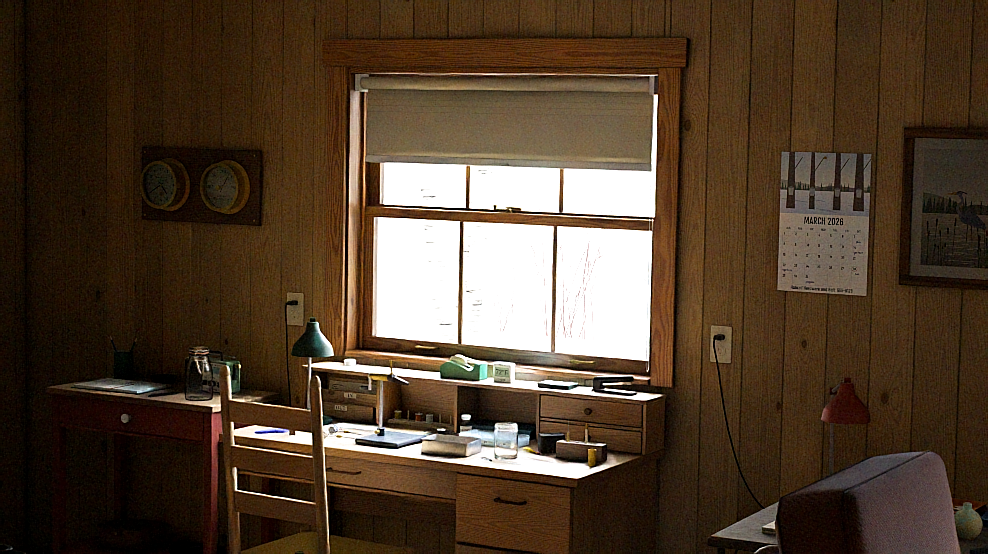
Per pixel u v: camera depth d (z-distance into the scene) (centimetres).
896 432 555.2
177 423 641.3
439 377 617.9
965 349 543.2
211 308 680.4
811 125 562.1
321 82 649.8
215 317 679.7
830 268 561.6
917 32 544.2
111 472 709.5
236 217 669.5
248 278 671.1
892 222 551.6
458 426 612.3
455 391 610.7
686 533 591.5
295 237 659.7
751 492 572.4
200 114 677.1
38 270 721.3
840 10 555.3
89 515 716.4
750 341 576.4
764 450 576.5
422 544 641.4
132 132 693.5
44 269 719.8
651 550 590.9
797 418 570.4
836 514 354.7
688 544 591.4
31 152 719.2
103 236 703.8
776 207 569.4
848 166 556.7
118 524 676.1
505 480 551.1
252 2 662.6
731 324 579.2
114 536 671.9
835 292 561.3
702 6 577.2
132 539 668.2
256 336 671.0
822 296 563.9
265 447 596.9
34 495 730.1
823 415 521.5
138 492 703.4
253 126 665.6
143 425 648.9
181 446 691.6
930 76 543.1
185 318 686.7
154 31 685.2
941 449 548.7
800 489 372.0
